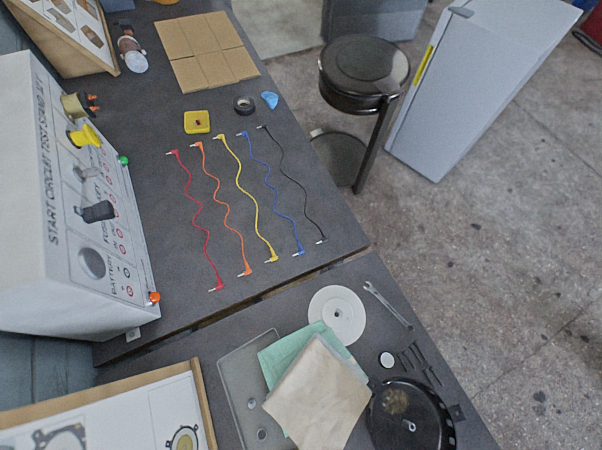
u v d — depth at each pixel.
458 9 1.234
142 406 0.435
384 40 1.332
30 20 0.777
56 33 0.790
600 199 1.866
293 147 0.832
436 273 1.589
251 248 0.674
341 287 0.620
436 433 0.520
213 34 1.056
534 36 1.173
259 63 1.005
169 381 0.491
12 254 0.340
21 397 0.396
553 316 1.507
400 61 1.264
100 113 0.859
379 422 0.523
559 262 1.650
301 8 2.814
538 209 1.815
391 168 1.937
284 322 0.597
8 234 0.351
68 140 0.515
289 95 2.247
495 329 1.463
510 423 1.282
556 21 1.231
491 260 1.640
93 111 0.569
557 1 1.311
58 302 0.384
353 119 2.149
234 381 0.542
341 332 0.576
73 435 0.354
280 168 0.789
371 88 1.178
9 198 0.374
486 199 1.838
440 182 1.892
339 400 0.524
